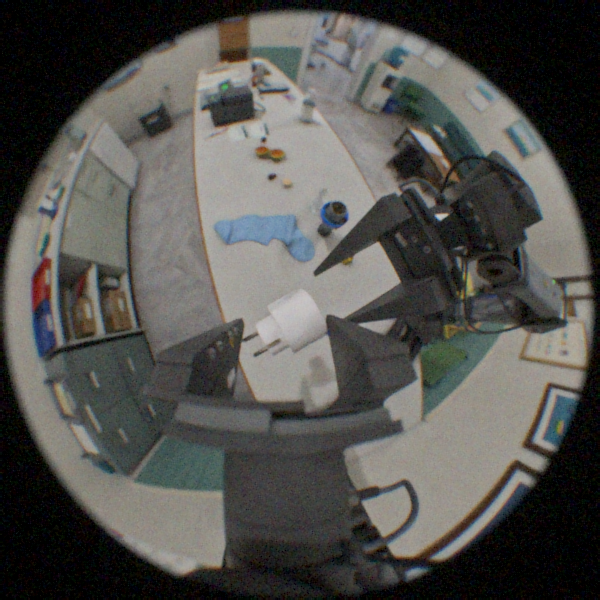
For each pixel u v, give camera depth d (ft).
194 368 0.229
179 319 4.109
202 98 1.214
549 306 0.232
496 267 0.379
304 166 1.561
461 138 3.545
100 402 1.557
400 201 0.342
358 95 4.614
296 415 0.224
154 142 3.652
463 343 3.052
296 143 1.548
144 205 3.812
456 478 0.708
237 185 1.457
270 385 1.509
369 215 0.372
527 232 2.820
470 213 0.188
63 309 1.665
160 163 3.815
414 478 1.033
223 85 1.117
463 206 0.197
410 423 1.784
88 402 1.270
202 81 1.208
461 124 2.993
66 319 1.736
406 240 0.428
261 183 1.493
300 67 2.777
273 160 1.509
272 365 1.513
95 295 2.232
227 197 1.444
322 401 1.583
